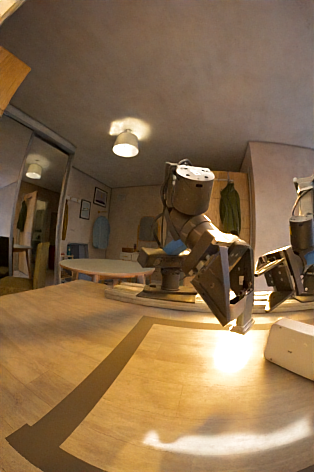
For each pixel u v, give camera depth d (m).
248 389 0.152
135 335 0.326
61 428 0.071
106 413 0.114
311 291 0.438
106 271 1.180
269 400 0.119
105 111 1.536
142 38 0.669
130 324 0.378
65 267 1.167
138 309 0.485
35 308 0.354
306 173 1.632
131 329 0.353
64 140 2.001
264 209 1.793
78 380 0.161
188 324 0.396
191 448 0.070
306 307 0.401
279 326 0.211
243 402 0.129
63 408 0.102
